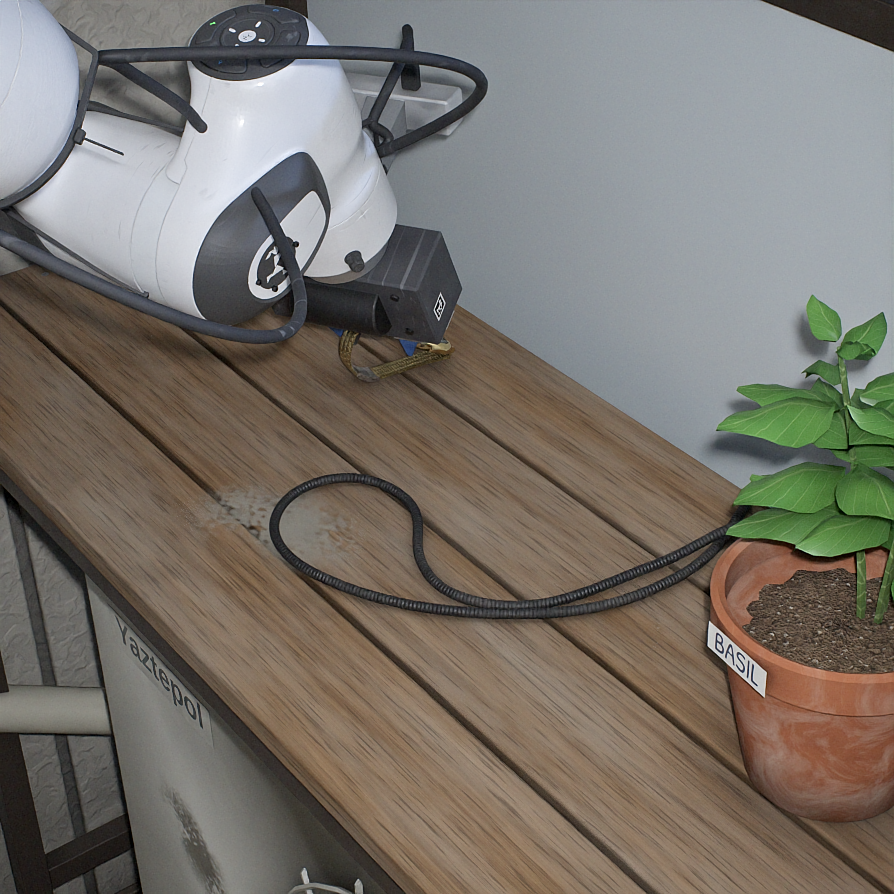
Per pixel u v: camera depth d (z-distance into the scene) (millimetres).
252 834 1286
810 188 1092
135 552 1151
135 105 1498
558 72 1254
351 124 1091
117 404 1297
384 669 1052
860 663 903
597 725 1008
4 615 1650
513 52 1288
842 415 892
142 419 1276
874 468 1135
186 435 1258
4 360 1347
